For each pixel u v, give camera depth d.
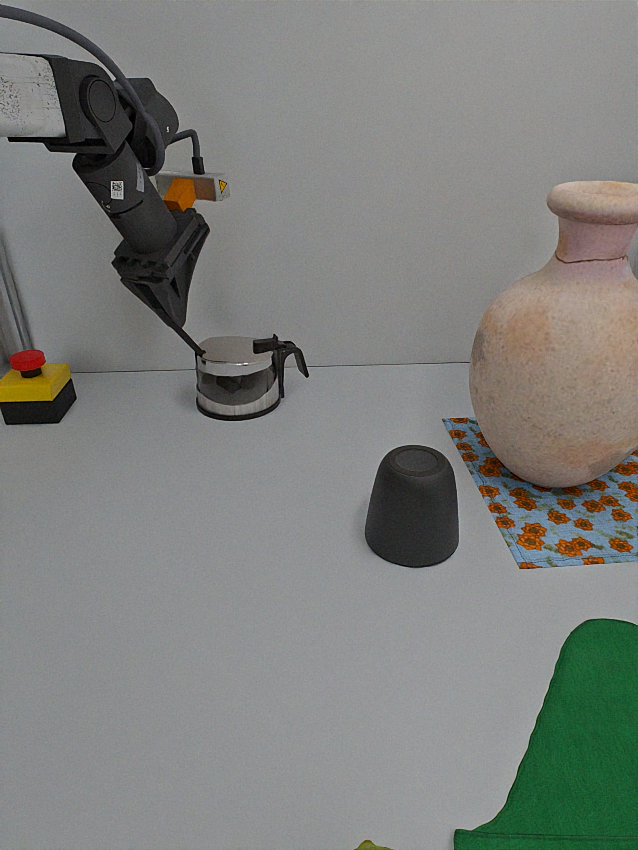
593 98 0.707
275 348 0.762
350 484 0.615
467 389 0.800
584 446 0.515
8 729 0.386
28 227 0.767
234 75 0.687
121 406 0.776
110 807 0.343
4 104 0.438
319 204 0.761
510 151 0.735
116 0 0.649
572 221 0.485
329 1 0.654
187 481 0.626
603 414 0.494
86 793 0.350
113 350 0.855
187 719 0.390
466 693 0.403
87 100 0.488
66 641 0.447
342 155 0.733
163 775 0.358
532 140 0.729
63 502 0.598
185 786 0.353
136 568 0.514
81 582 0.500
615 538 0.534
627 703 0.391
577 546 0.526
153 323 0.836
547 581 0.491
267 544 0.537
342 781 0.353
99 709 0.397
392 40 0.673
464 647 0.435
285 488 0.611
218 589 0.490
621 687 0.402
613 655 0.424
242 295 0.819
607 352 0.477
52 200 0.751
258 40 0.670
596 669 0.414
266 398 0.744
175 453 0.674
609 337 0.476
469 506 0.580
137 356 0.861
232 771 0.360
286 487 0.613
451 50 0.680
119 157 0.548
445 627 0.452
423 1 0.656
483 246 0.793
